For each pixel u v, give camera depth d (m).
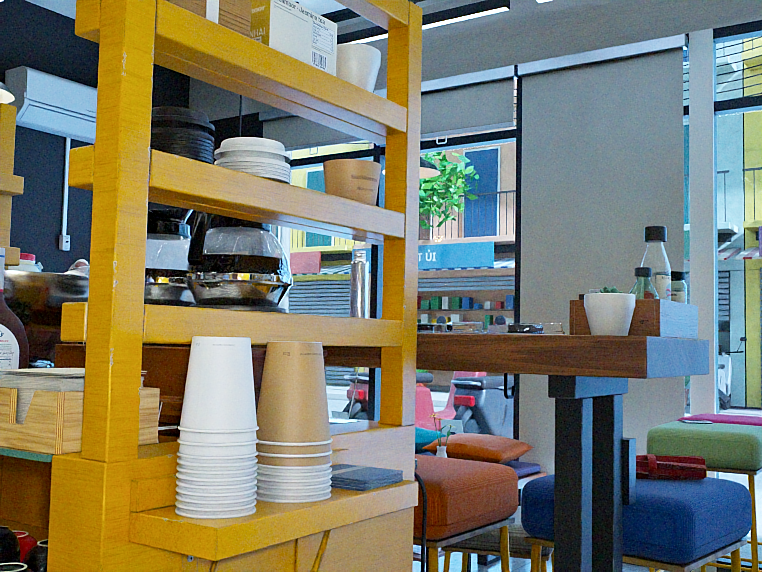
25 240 4.975
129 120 0.848
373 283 5.041
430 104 4.860
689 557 1.605
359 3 1.206
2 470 1.840
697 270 3.980
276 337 1.023
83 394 0.896
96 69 5.412
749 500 1.838
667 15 4.154
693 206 4.011
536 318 4.401
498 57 4.668
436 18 4.363
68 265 5.211
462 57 4.799
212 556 0.770
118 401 0.830
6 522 1.792
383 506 0.990
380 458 1.200
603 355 1.322
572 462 1.432
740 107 3.933
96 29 0.873
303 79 1.076
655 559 1.647
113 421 0.825
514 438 4.461
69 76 5.246
